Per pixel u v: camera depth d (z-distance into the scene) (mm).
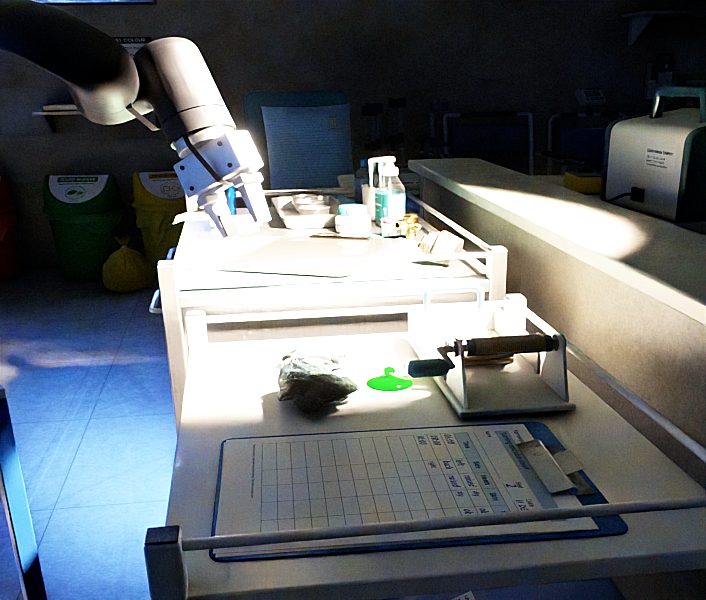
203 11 4510
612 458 792
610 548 644
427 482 743
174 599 590
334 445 821
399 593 616
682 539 654
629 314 1039
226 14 4531
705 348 871
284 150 3947
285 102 4065
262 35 4593
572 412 899
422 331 1040
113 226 4486
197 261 1417
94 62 844
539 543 652
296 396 878
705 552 640
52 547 1978
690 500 629
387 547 646
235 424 885
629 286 1033
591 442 826
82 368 3189
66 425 2670
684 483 742
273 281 1272
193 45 931
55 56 841
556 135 5014
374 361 1069
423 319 1125
